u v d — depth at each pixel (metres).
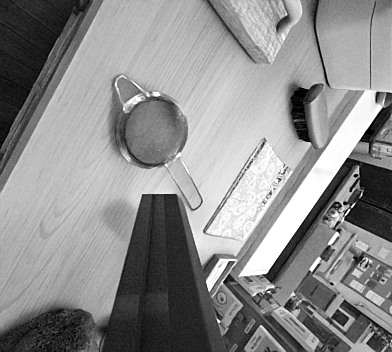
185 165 0.271
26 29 0.714
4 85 0.743
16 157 0.160
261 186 0.420
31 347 0.215
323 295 1.287
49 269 0.219
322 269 2.981
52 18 0.740
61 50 0.540
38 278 0.216
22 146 0.160
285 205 0.522
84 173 0.196
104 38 0.159
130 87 0.186
